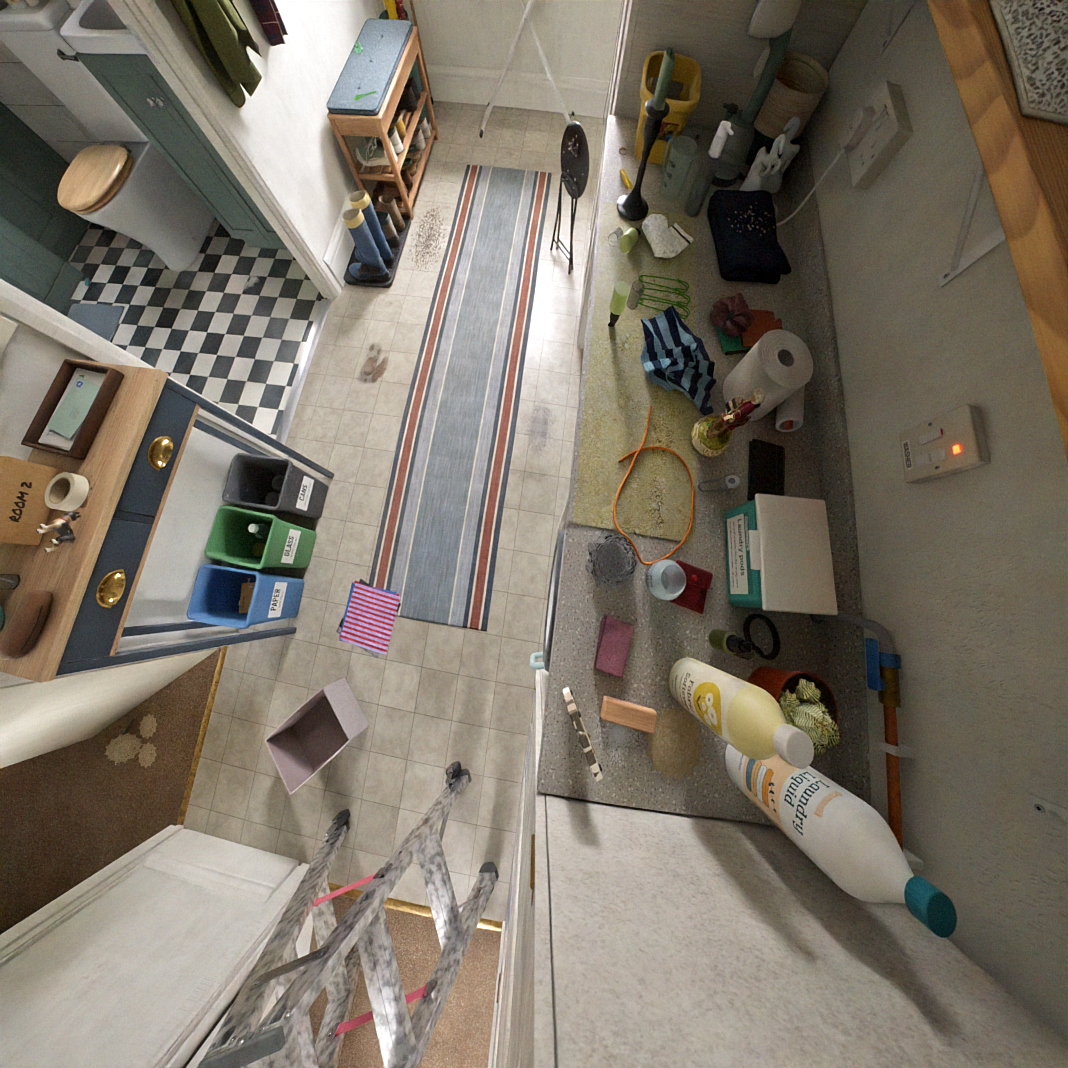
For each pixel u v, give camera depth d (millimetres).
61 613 642
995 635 335
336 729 1315
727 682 393
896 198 499
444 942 936
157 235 1641
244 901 1041
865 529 510
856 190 580
